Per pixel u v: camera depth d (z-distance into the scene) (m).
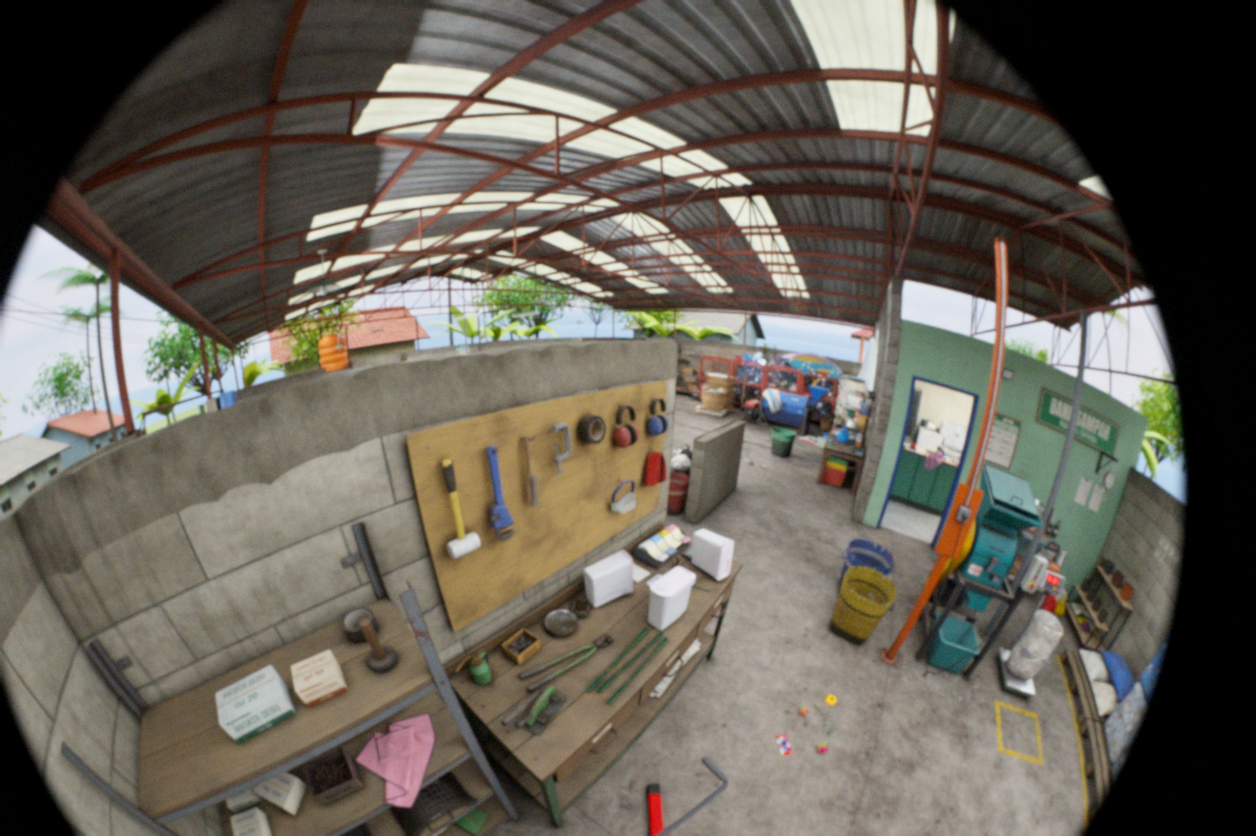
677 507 4.209
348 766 0.726
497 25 0.619
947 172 1.241
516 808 1.390
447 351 11.347
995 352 1.004
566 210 4.783
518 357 1.164
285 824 0.522
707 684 2.109
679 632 1.515
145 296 1.186
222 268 1.977
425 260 6.962
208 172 0.676
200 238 1.223
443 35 0.609
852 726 1.567
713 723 1.828
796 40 0.566
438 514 1.071
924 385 4.796
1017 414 1.936
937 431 4.530
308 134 0.721
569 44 0.844
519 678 1.307
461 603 1.231
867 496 3.736
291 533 0.759
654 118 1.820
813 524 3.942
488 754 1.615
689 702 1.995
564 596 1.710
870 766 1.273
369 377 0.822
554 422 1.332
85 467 0.265
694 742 1.725
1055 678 0.924
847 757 1.386
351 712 0.625
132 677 0.365
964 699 1.360
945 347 2.455
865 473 3.788
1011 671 1.225
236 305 3.354
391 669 0.760
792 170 2.699
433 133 1.475
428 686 0.752
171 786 0.255
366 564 0.945
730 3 0.434
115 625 0.342
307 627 0.833
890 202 2.420
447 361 0.981
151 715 0.375
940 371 2.598
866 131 1.232
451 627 1.265
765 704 1.889
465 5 0.452
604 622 1.599
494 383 1.126
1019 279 2.026
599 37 0.789
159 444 0.433
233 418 0.576
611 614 1.647
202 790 0.299
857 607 2.091
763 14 0.442
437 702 1.076
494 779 1.070
